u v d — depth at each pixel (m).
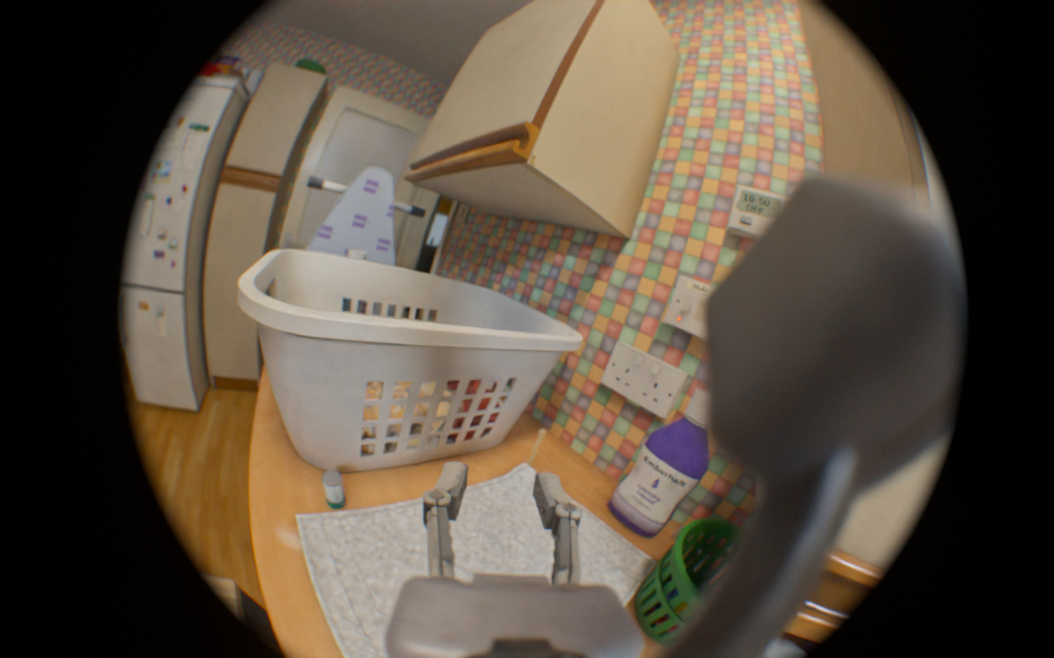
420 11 0.665
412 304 0.563
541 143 0.301
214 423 0.654
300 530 0.157
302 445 0.233
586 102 0.316
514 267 0.750
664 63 0.392
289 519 0.161
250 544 0.356
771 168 0.326
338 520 0.201
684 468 0.318
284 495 0.184
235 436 0.716
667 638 0.136
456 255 0.981
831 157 0.190
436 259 1.058
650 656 0.125
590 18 0.242
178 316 0.458
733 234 0.385
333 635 0.071
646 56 0.350
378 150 1.267
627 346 0.480
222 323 0.807
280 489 0.186
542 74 0.280
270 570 0.090
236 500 0.461
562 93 0.284
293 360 0.183
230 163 0.574
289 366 0.184
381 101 1.110
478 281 0.861
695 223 0.434
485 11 0.698
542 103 0.276
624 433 0.492
